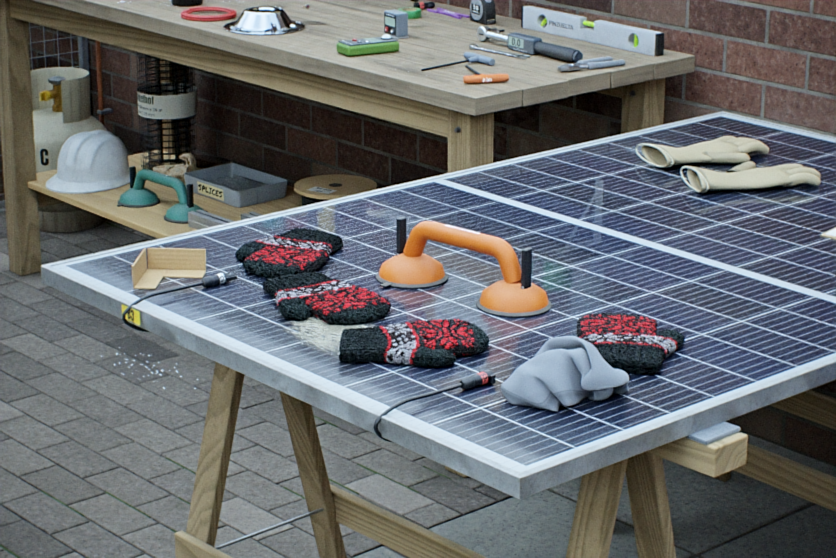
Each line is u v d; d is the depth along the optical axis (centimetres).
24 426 464.7
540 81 418.8
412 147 533.9
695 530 412.7
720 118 426.8
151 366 503.2
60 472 439.4
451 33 468.9
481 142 415.5
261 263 320.3
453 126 416.1
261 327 296.3
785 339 292.5
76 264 325.4
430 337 285.7
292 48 450.7
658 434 260.0
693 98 454.2
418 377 276.7
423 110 424.7
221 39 466.5
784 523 416.0
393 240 339.3
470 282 317.5
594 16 472.7
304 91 455.2
